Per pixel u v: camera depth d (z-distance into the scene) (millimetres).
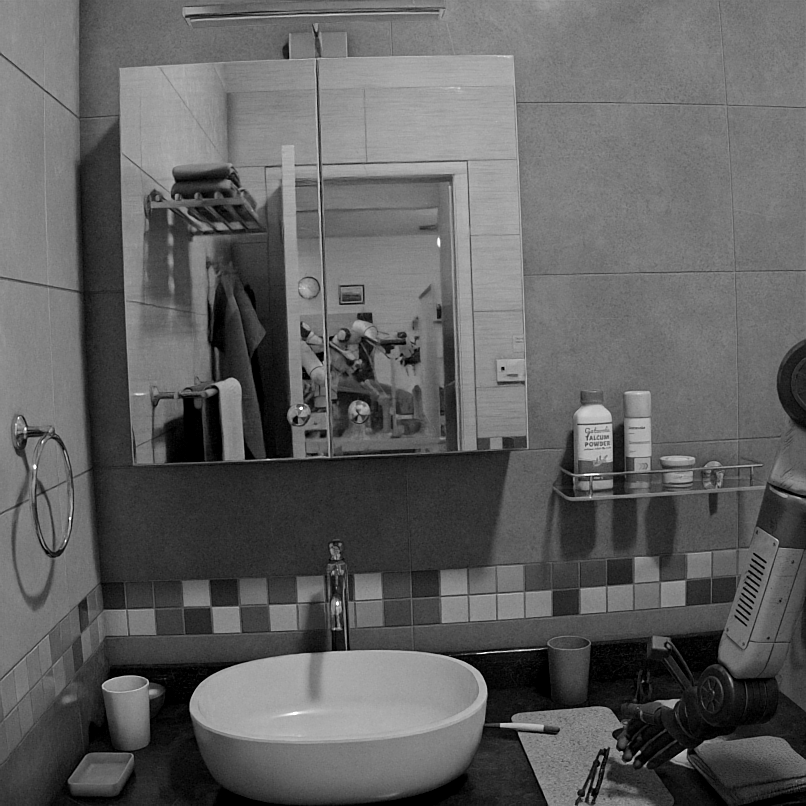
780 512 953
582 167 1567
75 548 1422
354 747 1110
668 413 1599
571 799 1166
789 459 942
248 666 1391
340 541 1496
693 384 1599
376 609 1588
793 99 1582
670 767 1244
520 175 1561
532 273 1572
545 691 1567
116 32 1509
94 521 1539
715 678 1009
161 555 1562
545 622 1607
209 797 1214
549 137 1561
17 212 1212
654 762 1166
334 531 1577
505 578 1598
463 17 1541
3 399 1145
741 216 1587
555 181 1565
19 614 1157
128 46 1511
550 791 1193
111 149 1520
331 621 1347
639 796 1160
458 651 1596
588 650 1502
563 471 1530
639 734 1210
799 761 1181
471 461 1583
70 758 1312
